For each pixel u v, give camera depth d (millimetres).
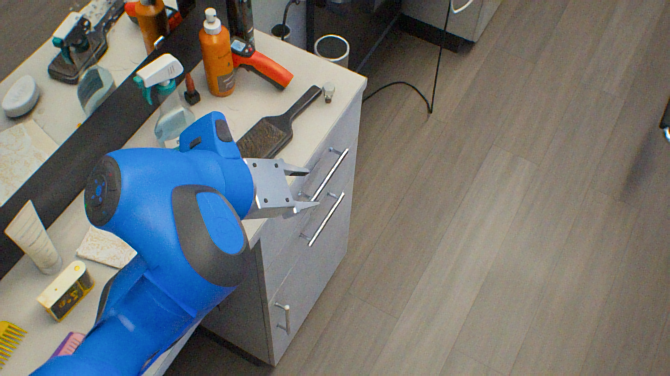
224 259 645
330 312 2074
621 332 2062
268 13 1707
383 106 2518
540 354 2019
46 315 1133
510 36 2730
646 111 2536
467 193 2320
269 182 832
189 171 696
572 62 2662
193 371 1966
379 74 2603
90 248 1191
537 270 2168
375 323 2059
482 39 2718
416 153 2406
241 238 675
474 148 2424
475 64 2643
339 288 2118
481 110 2519
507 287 2134
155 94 1351
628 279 2159
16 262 1186
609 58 2678
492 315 2082
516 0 2845
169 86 1162
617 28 2770
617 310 2101
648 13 2822
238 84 1417
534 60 2662
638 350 2033
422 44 2695
